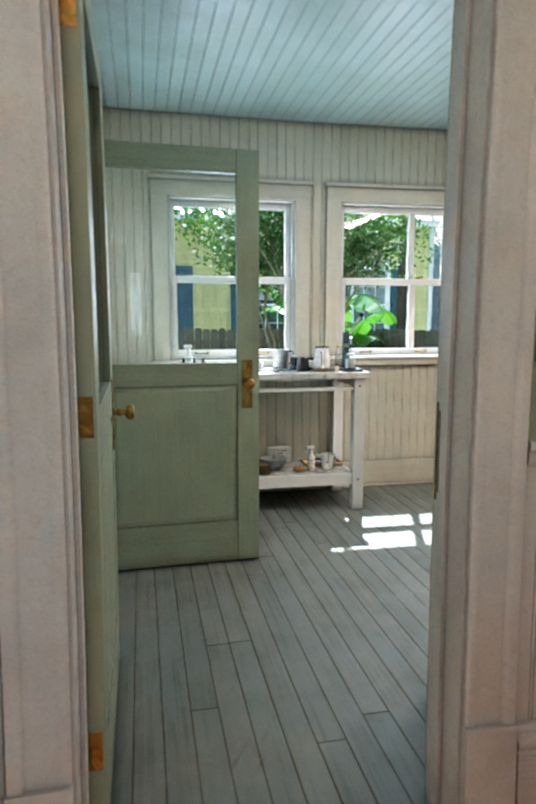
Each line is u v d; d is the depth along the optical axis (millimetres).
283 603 2728
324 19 2804
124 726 1921
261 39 2998
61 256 1193
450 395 1421
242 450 3131
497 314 1320
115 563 2103
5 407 1143
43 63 1103
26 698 1224
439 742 1531
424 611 2661
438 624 1500
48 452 1171
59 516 1189
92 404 1345
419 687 2121
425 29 2906
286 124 4205
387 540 3501
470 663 1412
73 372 1250
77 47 1253
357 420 3996
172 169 2885
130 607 2694
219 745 1835
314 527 3712
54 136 1150
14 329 1133
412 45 3070
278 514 3959
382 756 1793
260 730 1900
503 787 1459
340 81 3519
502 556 1397
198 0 2643
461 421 1388
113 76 3461
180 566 3132
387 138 4355
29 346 1142
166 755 1796
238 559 3221
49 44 1131
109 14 2769
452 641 1459
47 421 1163
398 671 2214
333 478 4024
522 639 1453
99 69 1946
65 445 1192
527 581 1436
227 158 2934
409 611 2660
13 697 1211
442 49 3119
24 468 1168
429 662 1581
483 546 1385
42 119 1097
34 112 1093
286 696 2067
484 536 1382
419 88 3633
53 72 1173
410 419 4660
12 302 1127
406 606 2706
